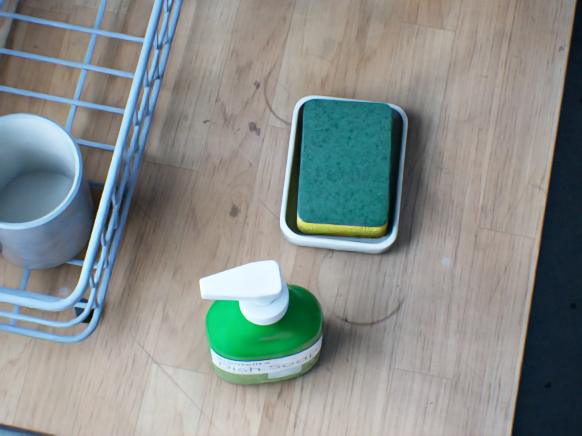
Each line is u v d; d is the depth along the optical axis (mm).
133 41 1086
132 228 1032
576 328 1955
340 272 1022
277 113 1066
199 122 1063
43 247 949
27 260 970
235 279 846
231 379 975
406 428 982
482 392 991
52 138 955
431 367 997
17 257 967
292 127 1043
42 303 881
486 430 982
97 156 1052
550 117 1066
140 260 1024
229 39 1087
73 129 1060
